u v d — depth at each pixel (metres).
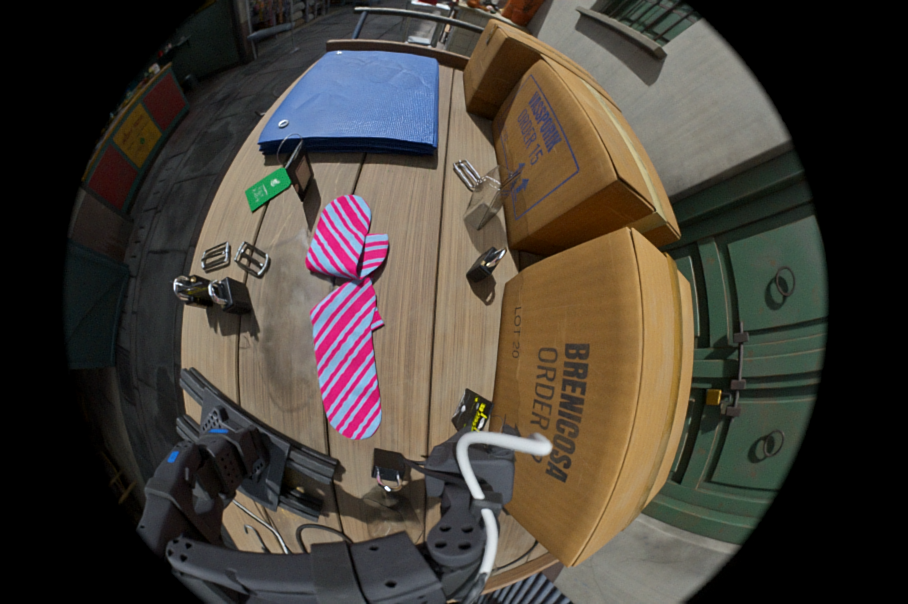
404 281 0.291
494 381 0.310
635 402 0.107
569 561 0.080
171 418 0.484
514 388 0.256
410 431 0.264
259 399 0.208
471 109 0.372
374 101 0.267
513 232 0.328
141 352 0.433
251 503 0.156
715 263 0.273
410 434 0.264
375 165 0.301
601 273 0.156
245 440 0.133
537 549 0.285
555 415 0.180
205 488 0.052
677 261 0.410
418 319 0.290
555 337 0.204
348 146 0.279
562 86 0.172
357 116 0.256
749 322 0.159
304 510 0.168
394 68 0.296
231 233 0.219
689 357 0.162
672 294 0.145
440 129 0.351
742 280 0.185
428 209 0.317
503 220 0.355
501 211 0.357
